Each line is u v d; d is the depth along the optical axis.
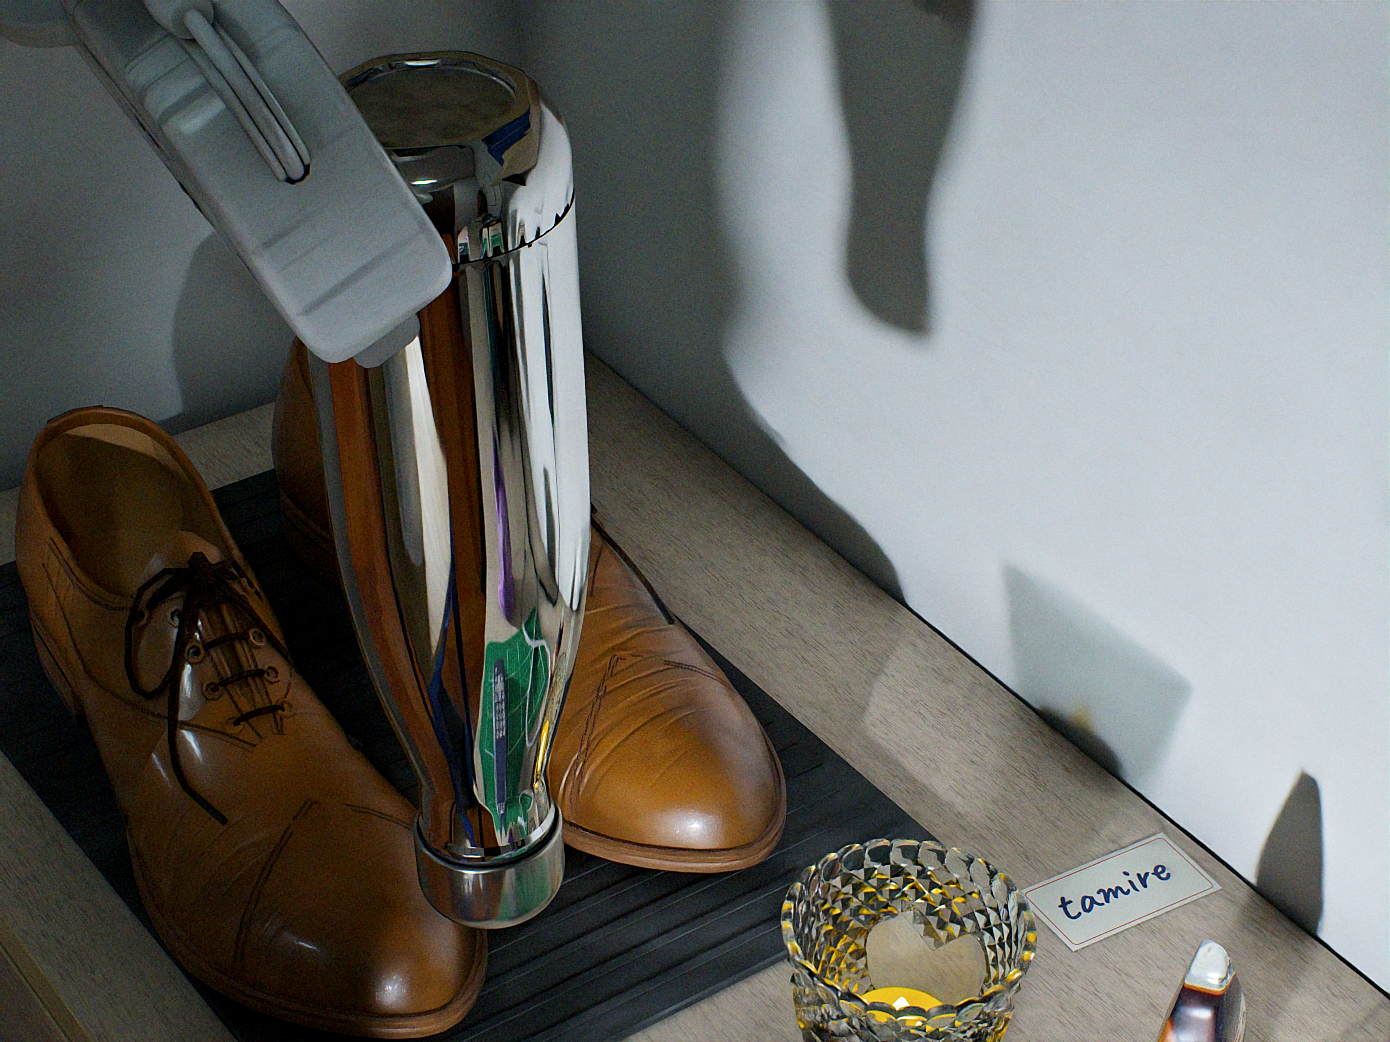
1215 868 1.100
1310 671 1.027
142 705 1.057
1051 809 1.126
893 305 1.171
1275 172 0.960
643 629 1.126
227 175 0.572
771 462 1.290
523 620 0.752
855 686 1.186
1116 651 1.119
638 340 1.355
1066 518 1.119
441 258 0.601
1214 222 0.993
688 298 1.304
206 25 0.553
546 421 0.724
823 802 1.120
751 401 1.287
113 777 1.069
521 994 1.030
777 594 1.237
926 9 1.090
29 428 1.303
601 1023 1.019
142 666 1.060
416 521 0.728
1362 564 0.986
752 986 1.042
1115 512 1.092
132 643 1.064
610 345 1.379
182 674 1.054
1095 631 1.127
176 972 1.041
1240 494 1.028
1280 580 1.024
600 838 1.080
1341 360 0.962
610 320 1.372
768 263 1.239
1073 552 1.122
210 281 1.321
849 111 1.153
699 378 1.319
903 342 1.173
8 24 0.623
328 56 1.298
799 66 1.172
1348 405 0.966
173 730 1.047
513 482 0.726
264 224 0.579
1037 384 1.107
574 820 1.088
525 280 0.697
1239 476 1.025
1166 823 1.121
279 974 1.006
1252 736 1.066
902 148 1.131
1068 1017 1.033
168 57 0.574
